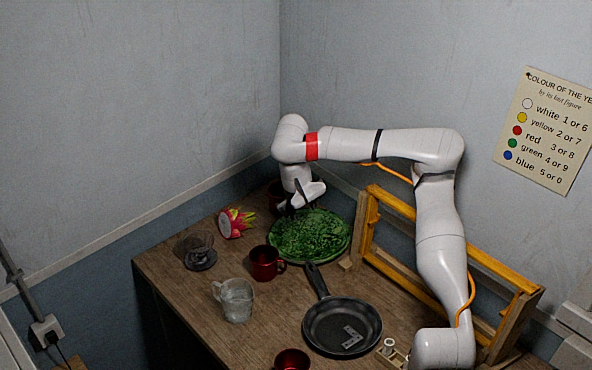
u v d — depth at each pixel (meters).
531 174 1.113
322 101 1.545
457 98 1.174
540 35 0.969
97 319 1.940
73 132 1.430
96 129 1.457
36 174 1.454
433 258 1.079
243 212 1.850
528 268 1.244
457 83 1.156
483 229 1.295
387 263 1.583
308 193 1.360
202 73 1.510
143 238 1.799
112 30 1.310
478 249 1.231
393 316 1.498
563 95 0.982
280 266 1.679
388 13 1.212
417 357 1.063
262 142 1.789
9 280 1.635
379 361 1.424
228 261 1.733
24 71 1.269
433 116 1.251
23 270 1.637
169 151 1.624
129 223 1.719
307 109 1.619
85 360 2.053
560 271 1.178
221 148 1.718
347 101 1.461
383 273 1.589
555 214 1.120
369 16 1.259
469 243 1.245
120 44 1.341
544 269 1.209
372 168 1.512
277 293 1.621
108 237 1.713
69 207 1.574
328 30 1.388
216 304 1.640
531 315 1.298
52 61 1.286
